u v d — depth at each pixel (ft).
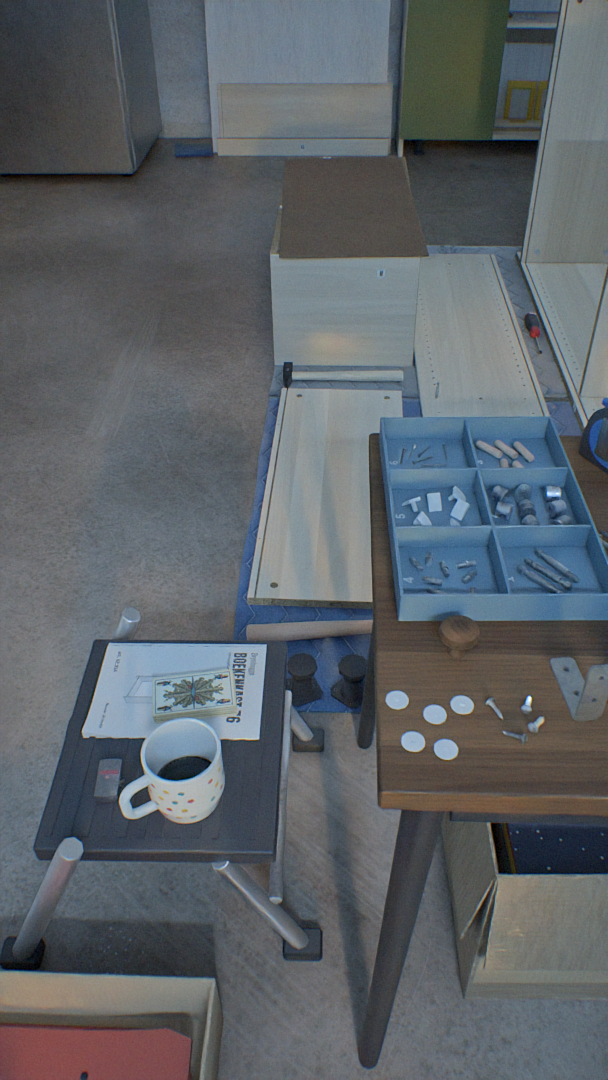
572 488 2.616
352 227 6.792
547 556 2.425
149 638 4.691
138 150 10.831
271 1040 3.129
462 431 2.916
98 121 10.209
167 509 5.580
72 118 10.198
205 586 5.009
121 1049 3.005
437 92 10.834
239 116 11.412
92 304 8.008
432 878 3.604
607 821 2.115
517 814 2.111
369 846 3.720
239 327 7.607
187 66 11.709
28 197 10.369
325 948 3.384
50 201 10.249
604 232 8.236
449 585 2.368
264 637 4.574
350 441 6.036
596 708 1.994
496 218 9.652
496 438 2.934
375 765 4.041
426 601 2.230
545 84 11.521
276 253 6.418
